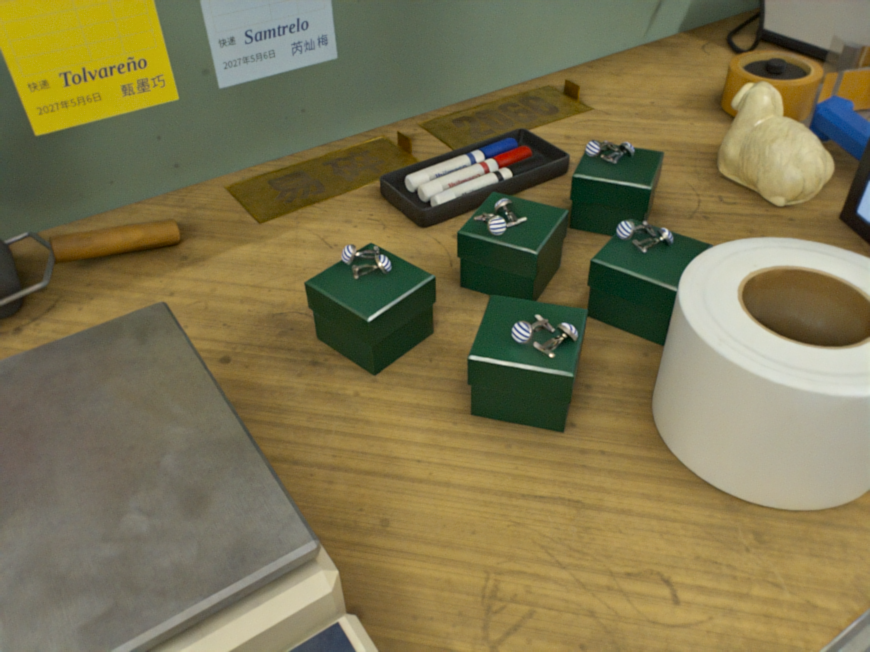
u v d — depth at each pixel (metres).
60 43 0.476
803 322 0.525
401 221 0.755
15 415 0.442
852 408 0.423
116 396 0.452
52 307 0.664
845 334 0.502
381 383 0.582
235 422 0.433
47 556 0.370
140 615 0.345
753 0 1.186
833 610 0.434
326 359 0.604
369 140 0.887
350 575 0.458
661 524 0.480
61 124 0.501
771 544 0.467
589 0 1.001
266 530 0.377
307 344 0.618
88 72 0.493
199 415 0.438
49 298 0.674
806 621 0.429
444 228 0.743
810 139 0.741
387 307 0.559
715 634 0.425
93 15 0.478
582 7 1.000
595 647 0.421
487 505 0.494
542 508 0.491
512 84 1.004
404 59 0.891
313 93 0.849
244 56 0.545
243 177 0.830
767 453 0.459
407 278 0.583
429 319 0.611
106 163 0.763
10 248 0.736
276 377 0.590
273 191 0.804
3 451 0.421
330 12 0.563
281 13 0.543
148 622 0.342
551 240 0.631
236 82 0.552
